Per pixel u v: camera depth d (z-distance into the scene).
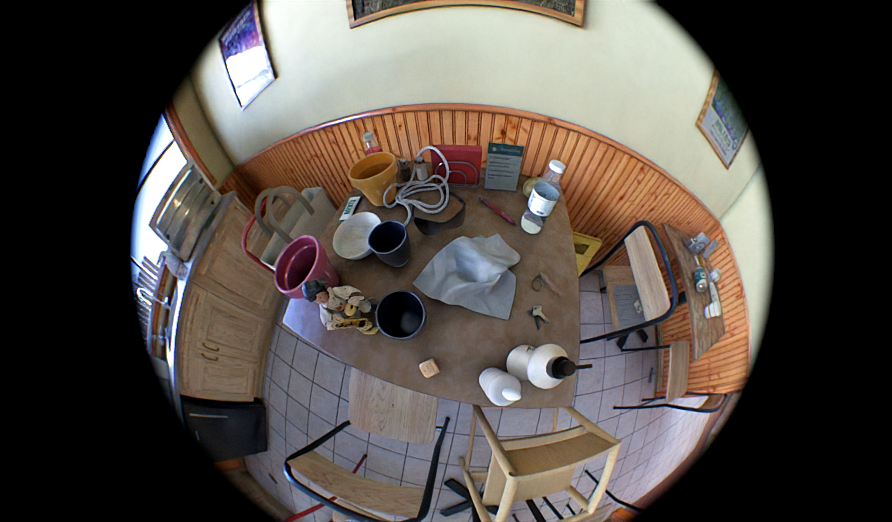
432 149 0.459
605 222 0.751
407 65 0.350
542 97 0.381
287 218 0.486
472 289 0.339
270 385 0.691
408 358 0.316
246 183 0.836
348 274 0.411
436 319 0.357
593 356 0.854
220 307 0.444
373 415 0.434
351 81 0.381
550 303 0.363
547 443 0.320
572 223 0.828
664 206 0.498
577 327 0.329
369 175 0.506
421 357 0.317
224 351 0.392
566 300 0.364
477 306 0.367
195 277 0.270
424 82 0.404
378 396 0.475
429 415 0.447
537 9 0.127
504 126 0.508
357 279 0.404
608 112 0.329
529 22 0.178
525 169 0.639
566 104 0.372
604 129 0.386
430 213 0.502
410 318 0.353
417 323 0.348
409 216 0.485
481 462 0.568
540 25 0.176
